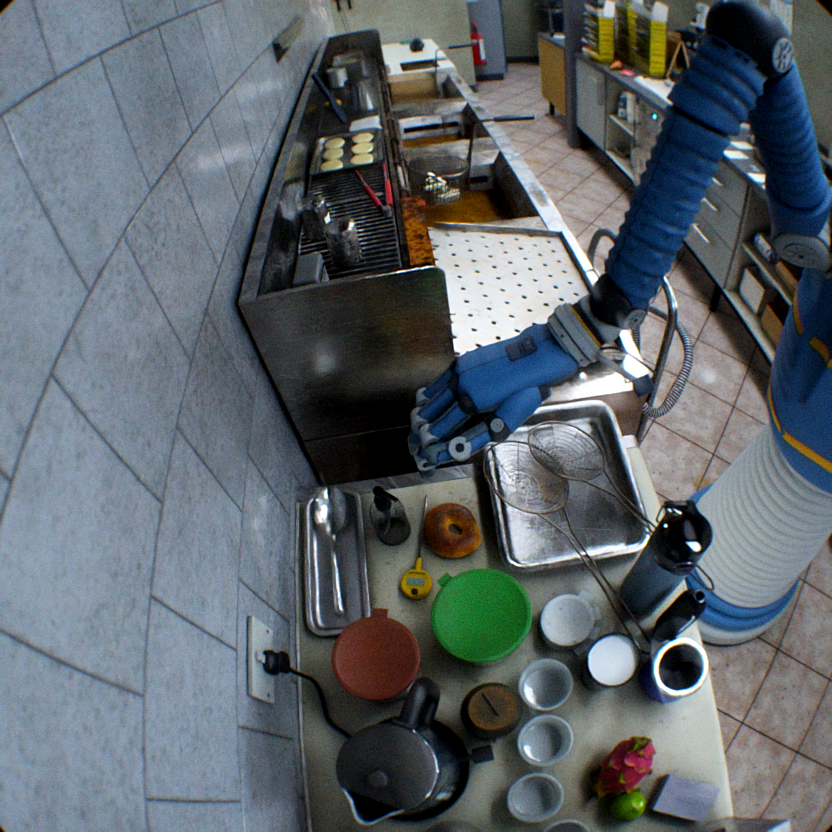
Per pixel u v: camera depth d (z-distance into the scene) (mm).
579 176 3374
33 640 257
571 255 1317
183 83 609
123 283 465
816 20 2691
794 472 956
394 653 690
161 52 523
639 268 573
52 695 256
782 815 962
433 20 4124
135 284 491
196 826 357
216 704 497
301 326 838
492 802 618
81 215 383
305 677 727
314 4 2251
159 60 521
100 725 295
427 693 573
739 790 1091
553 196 3214
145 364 502
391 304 823
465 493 960
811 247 630
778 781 1057
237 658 587
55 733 241
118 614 373
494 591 748
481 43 4490
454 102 2255
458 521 903
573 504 911
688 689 590
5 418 277
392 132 2079
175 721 405
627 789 550
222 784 441
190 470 578
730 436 1936
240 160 890
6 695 210
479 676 752
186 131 632
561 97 3599
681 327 1325
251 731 559
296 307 806
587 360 668
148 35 476
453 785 583
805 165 479
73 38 315
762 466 1078
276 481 899
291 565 891
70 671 286
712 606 1349
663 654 634
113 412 430
